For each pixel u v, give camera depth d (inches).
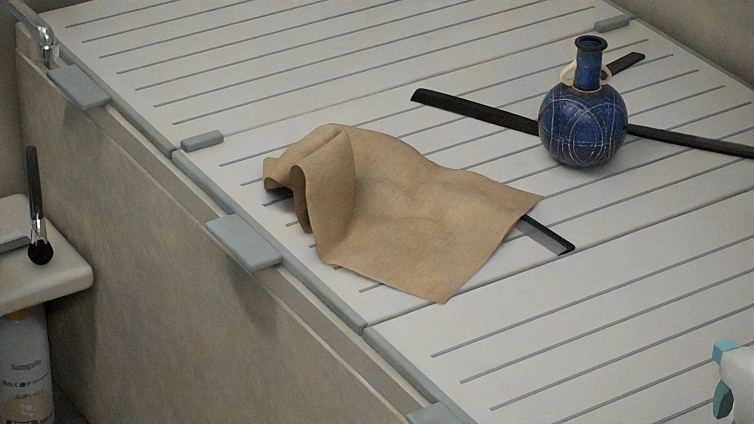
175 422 90.79
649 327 72.95
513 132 85.68
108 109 87.48
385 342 71.56
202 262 82.67
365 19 95.08
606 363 70.83
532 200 80.49
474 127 85.97
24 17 83.38
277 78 89.42
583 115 80.88
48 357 99.09
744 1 89.89
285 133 84.97
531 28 94.78
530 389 69.36
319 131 78.32
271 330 78.49
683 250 77.70
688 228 79.16
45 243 93.10
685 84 90.16
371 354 71.83
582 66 80.92
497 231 77.64
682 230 79.01
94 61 90.32
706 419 68.16
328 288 74.53
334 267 75.80
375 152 81.45
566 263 76.60
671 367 70.78
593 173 82.78
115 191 89.14
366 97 88.09
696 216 79.99
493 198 80.03
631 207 80.45
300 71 90.09
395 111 87.02
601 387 69.59
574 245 77.45
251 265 75.92
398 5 96.57
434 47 92.67
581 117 80.89
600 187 81.79
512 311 73.59
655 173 82.95
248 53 91.52
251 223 78.44
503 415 68.00
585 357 71.16
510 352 71.28
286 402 79.20
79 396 101.91
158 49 91.59
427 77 90.17
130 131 85.82
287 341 77.45
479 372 70.15
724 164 83.75
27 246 95.28
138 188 86.60
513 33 94.24
